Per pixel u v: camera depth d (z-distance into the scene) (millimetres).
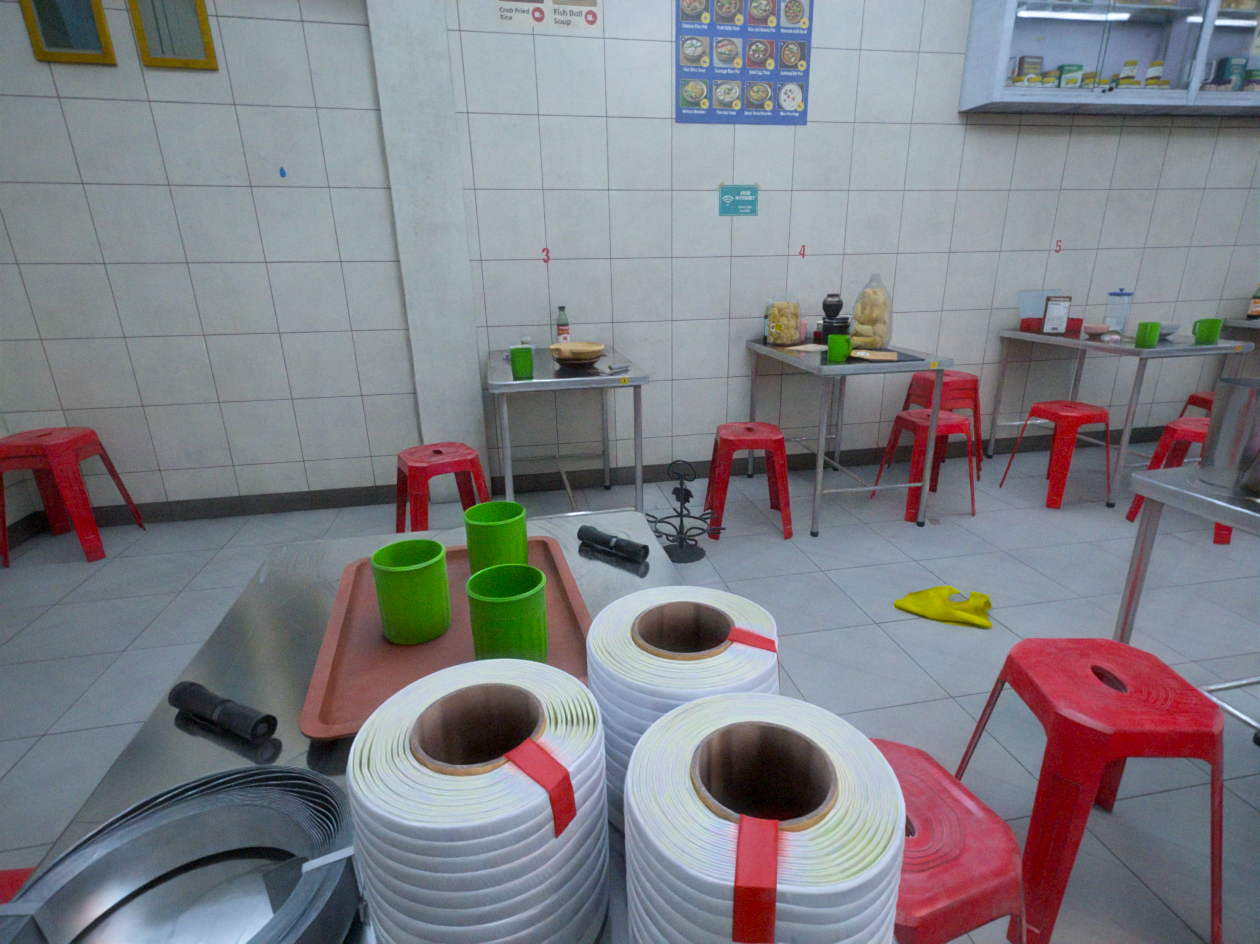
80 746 1739
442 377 3190
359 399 3201
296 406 3154
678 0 2958
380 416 3245
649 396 3493
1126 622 1432
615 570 969
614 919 463
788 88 3163
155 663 2083
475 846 361
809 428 3741
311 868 446
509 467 2538
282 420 3160
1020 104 3235
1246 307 4090
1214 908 1153
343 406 3196
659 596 592
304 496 3289
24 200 2712
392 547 813
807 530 2993
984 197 3532
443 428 3265
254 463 3194
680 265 3316
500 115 2955
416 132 2858
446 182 2939
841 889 322
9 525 2914
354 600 874
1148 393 4141
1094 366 4000
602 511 2684
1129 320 3950
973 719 1782
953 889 815
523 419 3393
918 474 3032
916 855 864
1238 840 1422
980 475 3688
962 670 1988
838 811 367
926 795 957
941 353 3765
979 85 3203
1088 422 3136
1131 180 3675
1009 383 3917
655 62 3017
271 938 402
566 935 413
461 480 2889
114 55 2621
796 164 3281
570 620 821
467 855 363
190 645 2175
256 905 479
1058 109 3377
